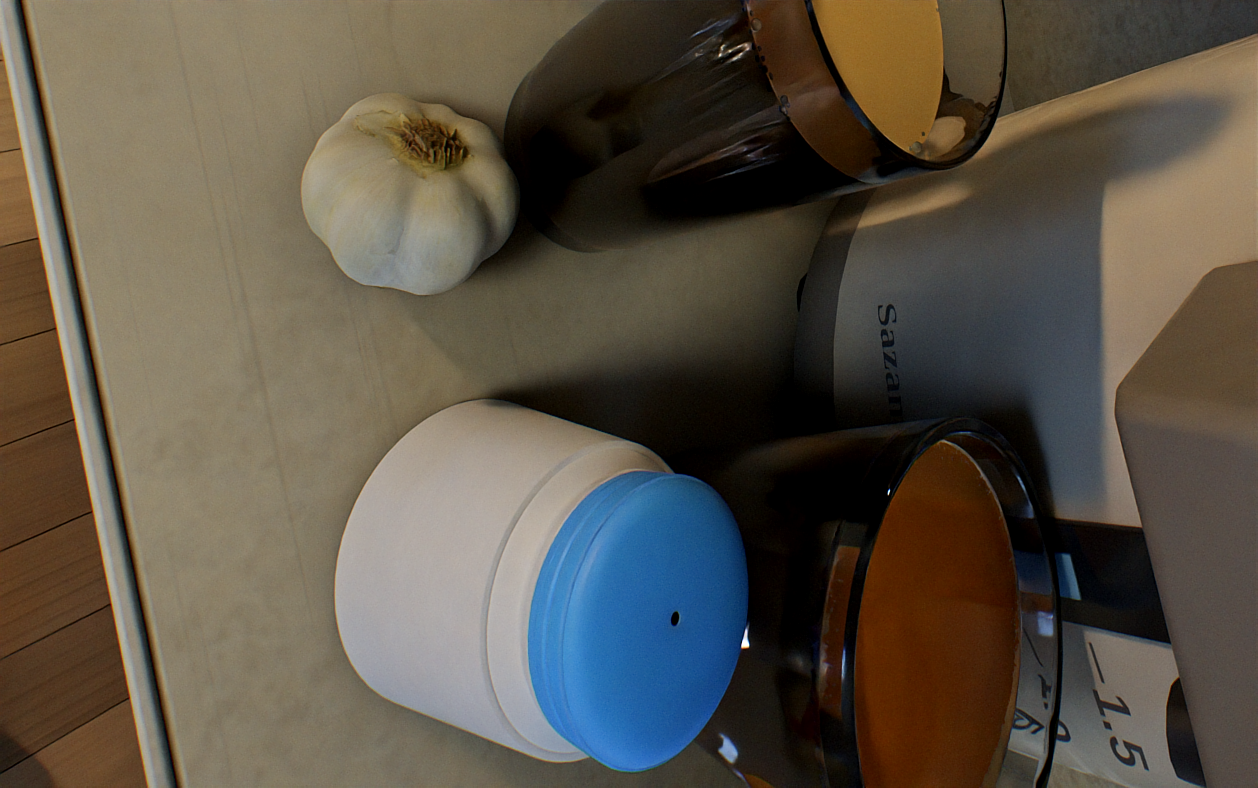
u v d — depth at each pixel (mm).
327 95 201
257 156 188
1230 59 222
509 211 198
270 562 175
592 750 120
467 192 187
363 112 188
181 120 179
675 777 232
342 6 208
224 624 168
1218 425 111
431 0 225
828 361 267
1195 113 207
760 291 292
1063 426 199
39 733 665
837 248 287
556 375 230
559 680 120
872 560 165
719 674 135
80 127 167
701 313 271
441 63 224
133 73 175
